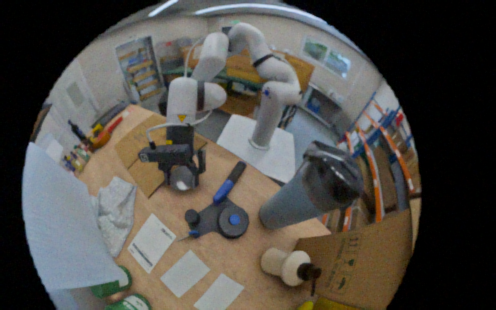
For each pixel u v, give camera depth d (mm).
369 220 556
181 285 242
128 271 235
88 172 366
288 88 252
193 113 237
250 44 174
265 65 219
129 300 161
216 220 305
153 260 261
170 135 237
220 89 228
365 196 599
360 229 97
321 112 2140
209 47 161
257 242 290
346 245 114
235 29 118
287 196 168
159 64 1760
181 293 232
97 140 383
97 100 1173
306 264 133
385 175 307
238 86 2441
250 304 224
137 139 415
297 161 1460
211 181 350
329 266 126
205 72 241
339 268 101
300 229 301
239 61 1013
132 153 384
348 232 124
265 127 412
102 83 936
